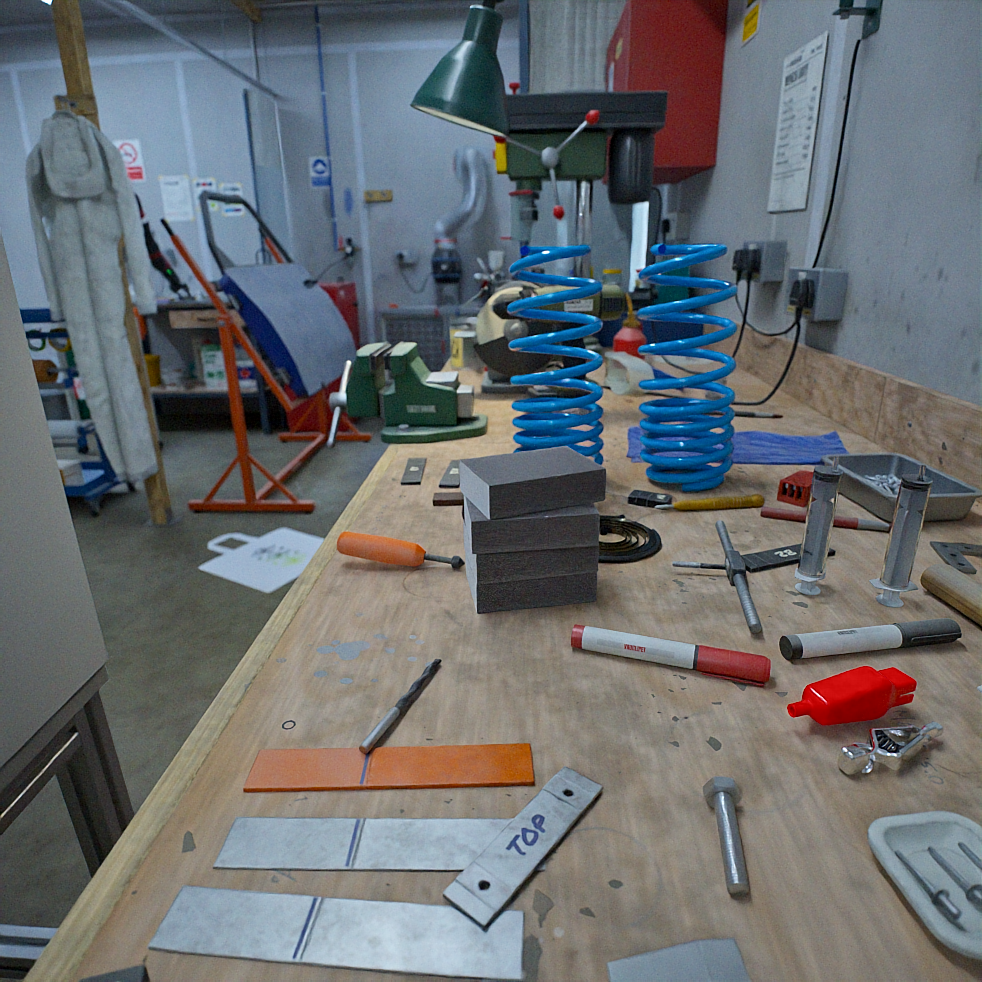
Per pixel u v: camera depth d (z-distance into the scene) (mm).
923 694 418
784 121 1322
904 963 258
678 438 978
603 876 301
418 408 1010
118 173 2381
